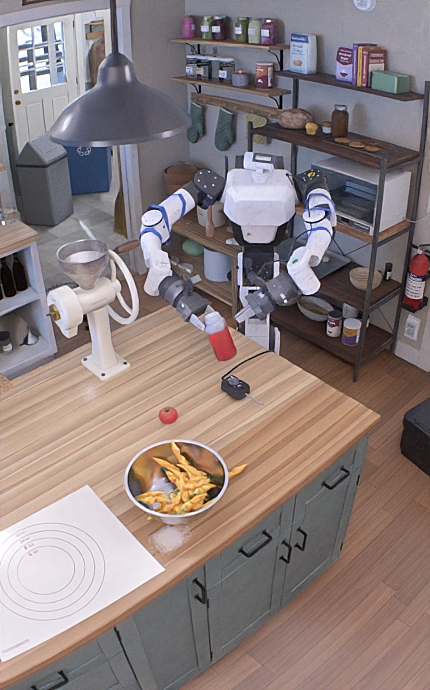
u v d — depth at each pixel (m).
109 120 1.108
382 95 2.553
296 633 2.020
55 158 4.925
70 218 5.348
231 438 1.690
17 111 6.187
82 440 1.687
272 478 1.558
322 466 1.600
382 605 2.097
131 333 2.147
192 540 1.390
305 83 3.136
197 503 1.468
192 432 1.713
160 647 1.484
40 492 1.515
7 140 5.075
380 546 2.349
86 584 1.273
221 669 1.895
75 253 1.797
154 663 1.514
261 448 1.654
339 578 2.227
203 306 1.898
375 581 2.200
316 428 1.716
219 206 3.784
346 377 3.324
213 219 3.823
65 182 5.168
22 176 4.977
